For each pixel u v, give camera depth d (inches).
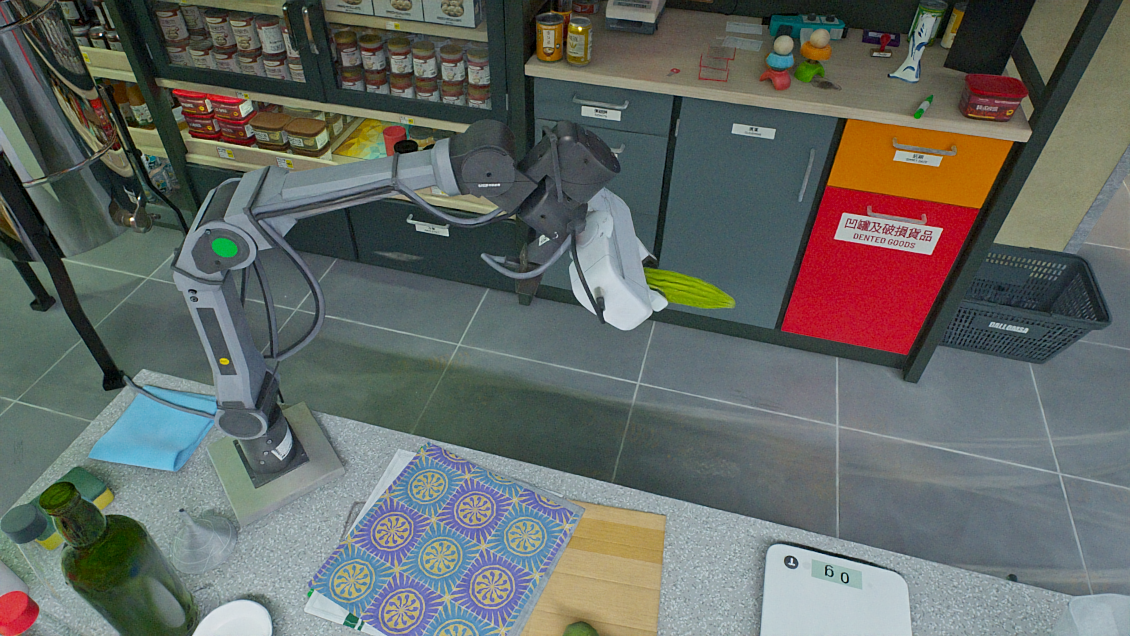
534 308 100.66
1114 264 108.78
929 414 87.39
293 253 28.56
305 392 89.17
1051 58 81.89
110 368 88.71
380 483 39.31
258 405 35.33
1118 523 76.76
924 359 87.54
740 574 35.70
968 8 72.30
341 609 34.16
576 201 28.49
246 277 36.63
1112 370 92.91
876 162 73.60
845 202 77.50
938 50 79.74
